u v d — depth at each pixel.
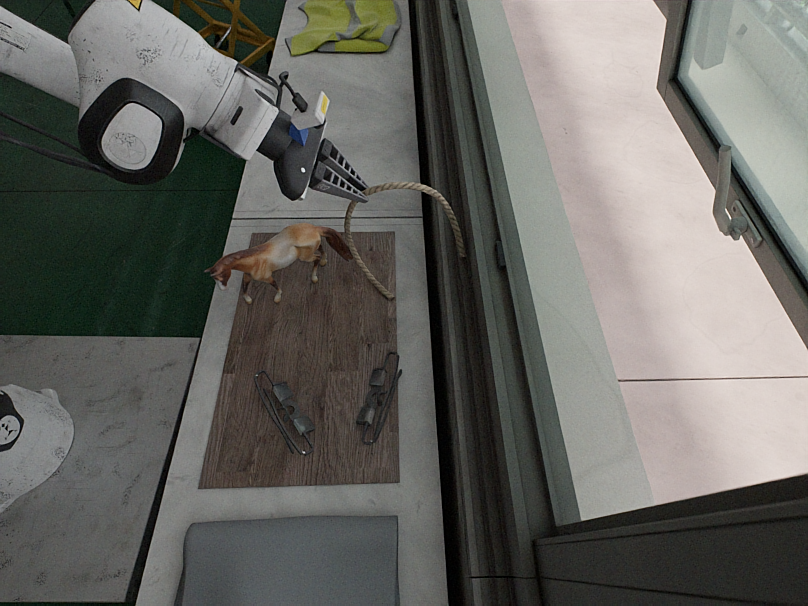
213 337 0.702
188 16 2.743
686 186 1.340
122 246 1.748
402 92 1.074
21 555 0.582
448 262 0.682
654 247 1.205
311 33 1.182
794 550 0.144
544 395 0.513
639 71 1.680
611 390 0.588
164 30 0.410
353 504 0.574
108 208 1.856
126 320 1.567
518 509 0.430
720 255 1.195
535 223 0.736
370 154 0.948
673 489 0.868
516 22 1.864
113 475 0.638
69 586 0.565
